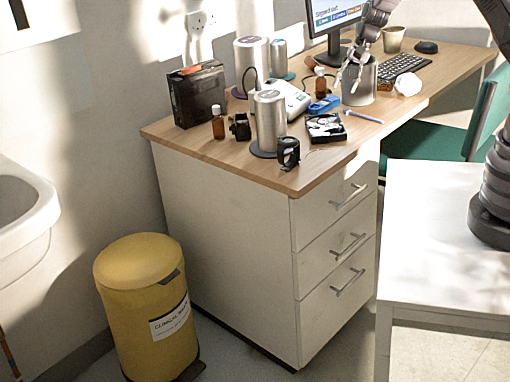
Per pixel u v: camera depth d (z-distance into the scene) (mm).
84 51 1517
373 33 1389
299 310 1576
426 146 2002
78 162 1606
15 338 1628
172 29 1719
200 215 1719
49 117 1492
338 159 1438
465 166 1492
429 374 1731
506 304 1050
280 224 1457
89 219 1695
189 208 1746
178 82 1589
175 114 1677
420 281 1121
